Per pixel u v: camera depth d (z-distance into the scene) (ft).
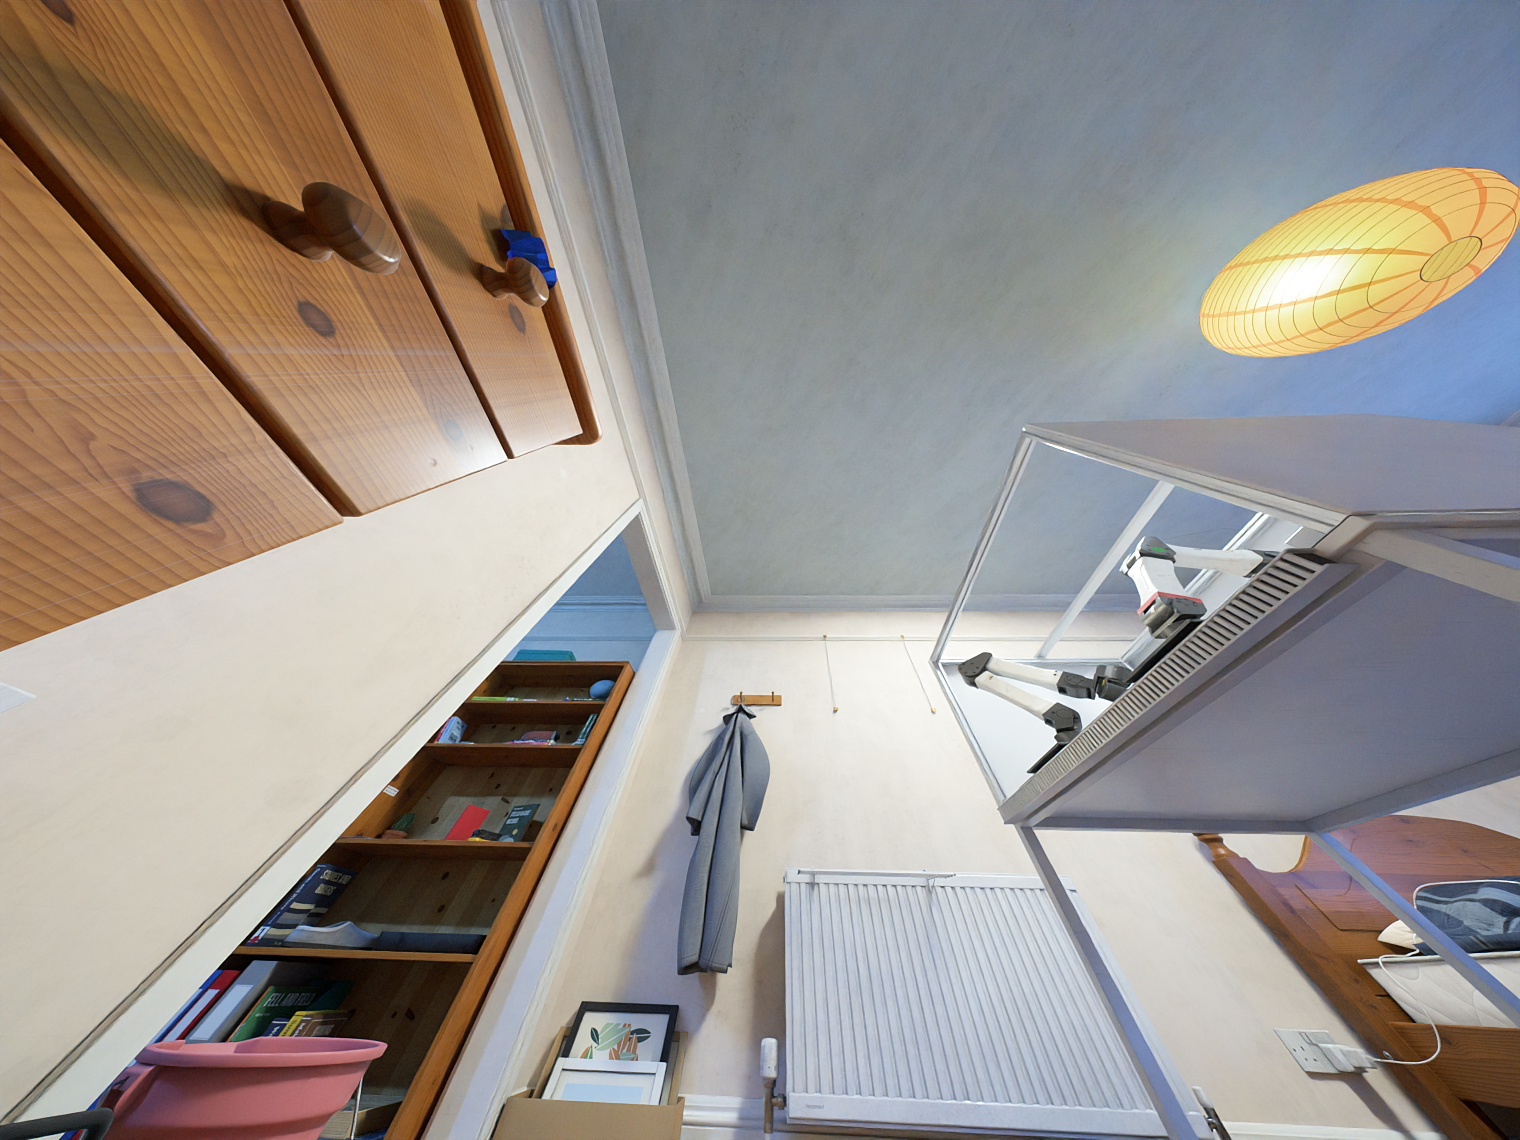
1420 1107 3.372
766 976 4.191
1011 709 4.612
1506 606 1.540
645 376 6.550
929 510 8.247
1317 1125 3.307
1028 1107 3.206
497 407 1.074
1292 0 3.969
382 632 2.348
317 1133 1.942
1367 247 3.713
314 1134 1.921
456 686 2.806
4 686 1.193
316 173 0.648
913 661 8.434
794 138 4.701
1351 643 1.719
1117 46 4.187
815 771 6.252
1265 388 6.454
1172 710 2.009
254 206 0.573
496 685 7.534
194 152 0.514
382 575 2.352
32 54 0.402
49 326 0.415
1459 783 2.552
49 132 0.413
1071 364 6.288
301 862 1.898
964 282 5.603
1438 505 1.349
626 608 10.395
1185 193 4.931
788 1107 3.242
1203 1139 3.059
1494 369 6.177
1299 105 4.428
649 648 8.112
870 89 4.431
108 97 0.448
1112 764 2.439
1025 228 5.194
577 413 1.564
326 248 0.627
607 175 4.899
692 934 4.132
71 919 1.318
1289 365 6.215
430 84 0.853
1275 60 4.222
